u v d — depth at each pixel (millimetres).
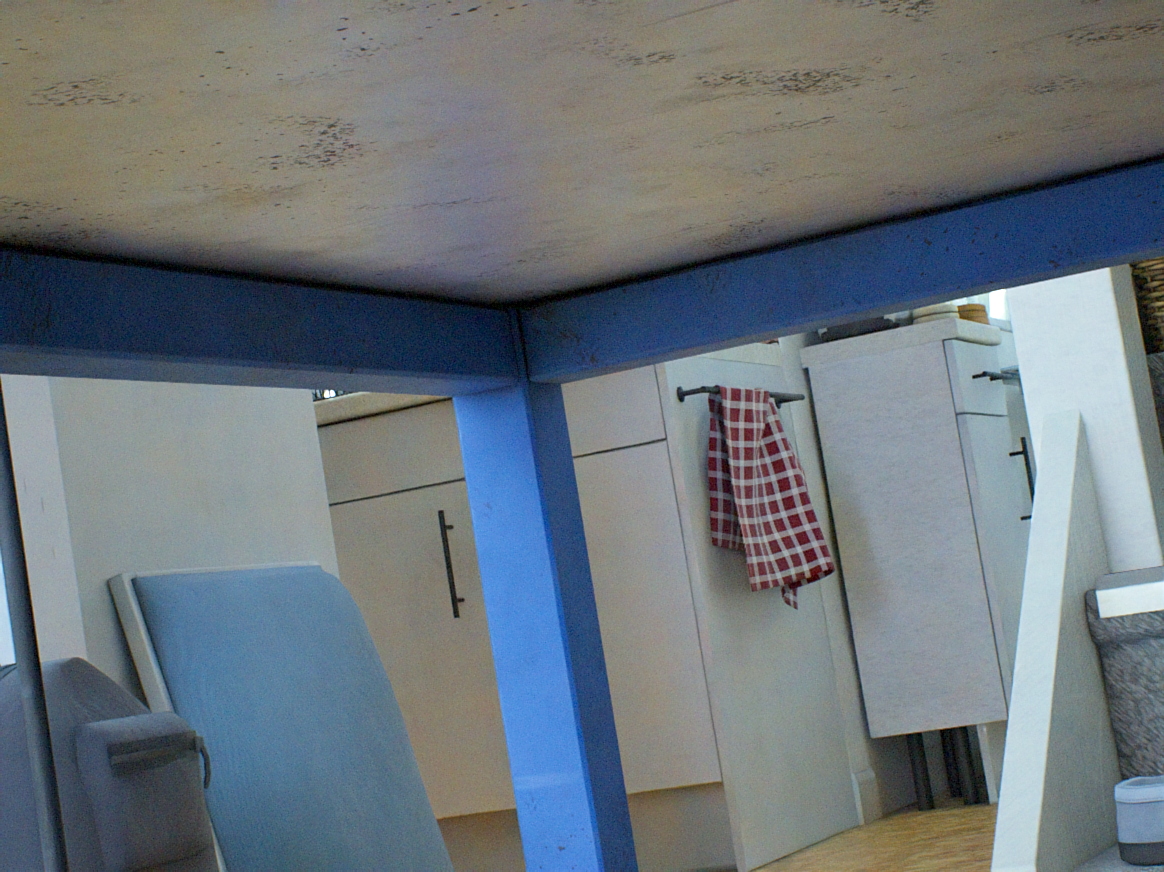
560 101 536
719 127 591
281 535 2625
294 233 639
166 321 643
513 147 576
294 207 605
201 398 2532
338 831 2323
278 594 2435
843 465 4694
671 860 4157
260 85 480
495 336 812
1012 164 710
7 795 1689
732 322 791
